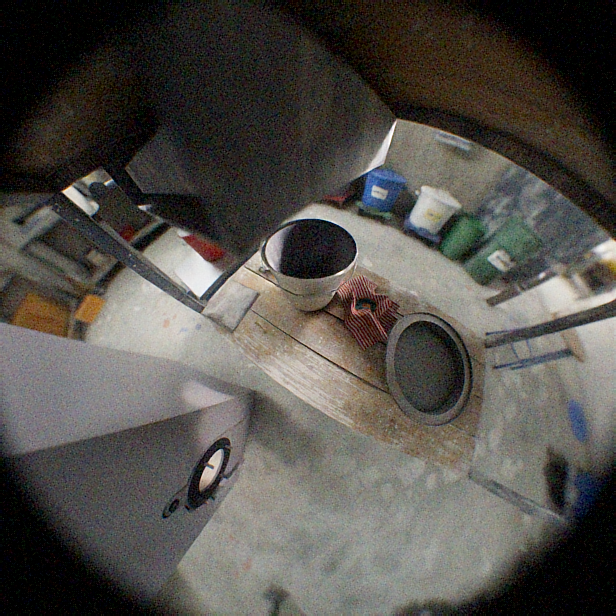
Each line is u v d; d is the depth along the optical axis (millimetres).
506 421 408
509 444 342
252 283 620
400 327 465
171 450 146
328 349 484
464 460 257
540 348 579
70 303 746
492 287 904
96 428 64
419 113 141
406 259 1009
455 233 872
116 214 925
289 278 309
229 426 347
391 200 1027
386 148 222
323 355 475
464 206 866
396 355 462
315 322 532
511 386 498
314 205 1408
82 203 165
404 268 960
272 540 259
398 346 477
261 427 519
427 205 850
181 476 149
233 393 428
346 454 462
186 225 102
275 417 543
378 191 984
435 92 78
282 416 547
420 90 86
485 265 789
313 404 400
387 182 883
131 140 118
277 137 51
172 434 156
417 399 383
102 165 101
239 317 535
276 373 446
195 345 691
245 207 64
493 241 684
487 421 437
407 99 127
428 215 893
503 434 379
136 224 1074
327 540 263
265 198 72
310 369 453
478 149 497
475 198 755
